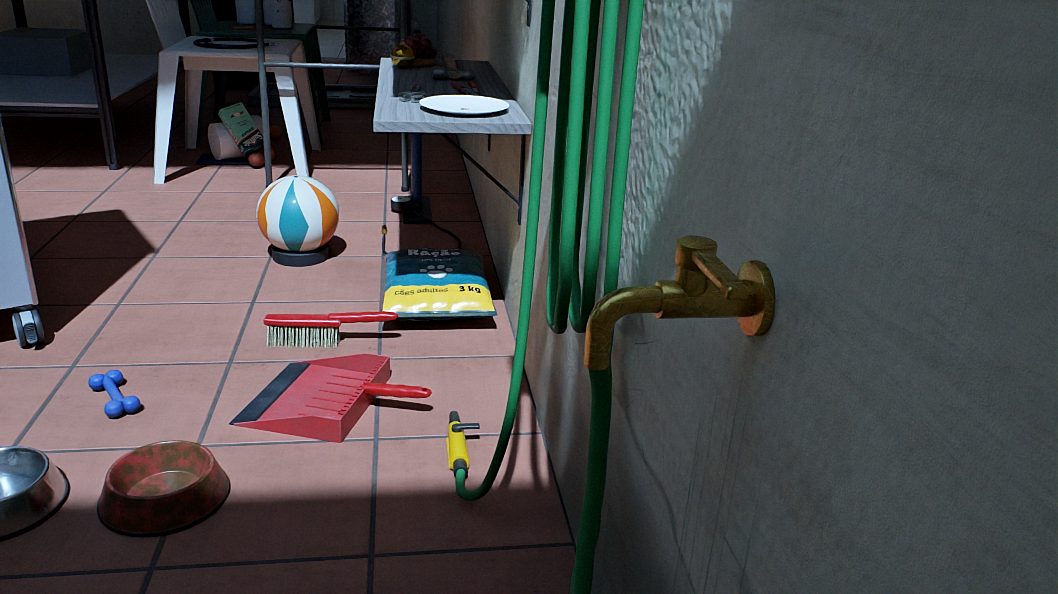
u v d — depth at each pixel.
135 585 1.117
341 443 1.446
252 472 1.358
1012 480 0.347
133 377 1.617
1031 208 0.335
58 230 2.338
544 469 1.405
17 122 3.487
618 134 0.840
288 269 2.158
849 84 0.469
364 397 1.532
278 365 1.689
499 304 2.020
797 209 0.532
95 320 1.835
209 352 1.726
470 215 2.642
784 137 0.549
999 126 0.352
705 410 0.699
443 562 1.187
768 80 0.572
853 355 0.469
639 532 0.900
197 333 1.802
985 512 0.364
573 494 1.247
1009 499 0.349
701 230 0.703
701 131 0.700
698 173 0.708
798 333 0.533
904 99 0.418
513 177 1.861
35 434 1.426
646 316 0.864
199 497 1.238
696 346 0.718
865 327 0.456
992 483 0.359
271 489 1.320
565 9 0.969
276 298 1.989
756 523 0.601
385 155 3.283
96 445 1.406
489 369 1.717
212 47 2.758
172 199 2.643
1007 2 0.347
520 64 1.732
